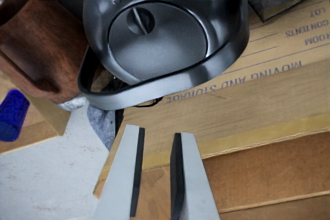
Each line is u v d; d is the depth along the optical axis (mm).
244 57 650
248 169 867
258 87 587
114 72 420
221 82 634
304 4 676
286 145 867
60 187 1100
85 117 923
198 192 116
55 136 882
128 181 115
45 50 666
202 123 572
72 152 1004
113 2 367
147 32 374
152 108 659
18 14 638
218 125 554
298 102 525
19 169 1065
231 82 624
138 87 355
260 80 599
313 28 629
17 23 640
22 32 647
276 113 525
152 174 728
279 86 569
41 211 1182
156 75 408
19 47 660
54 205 1156
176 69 401
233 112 563
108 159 596
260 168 857
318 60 580
